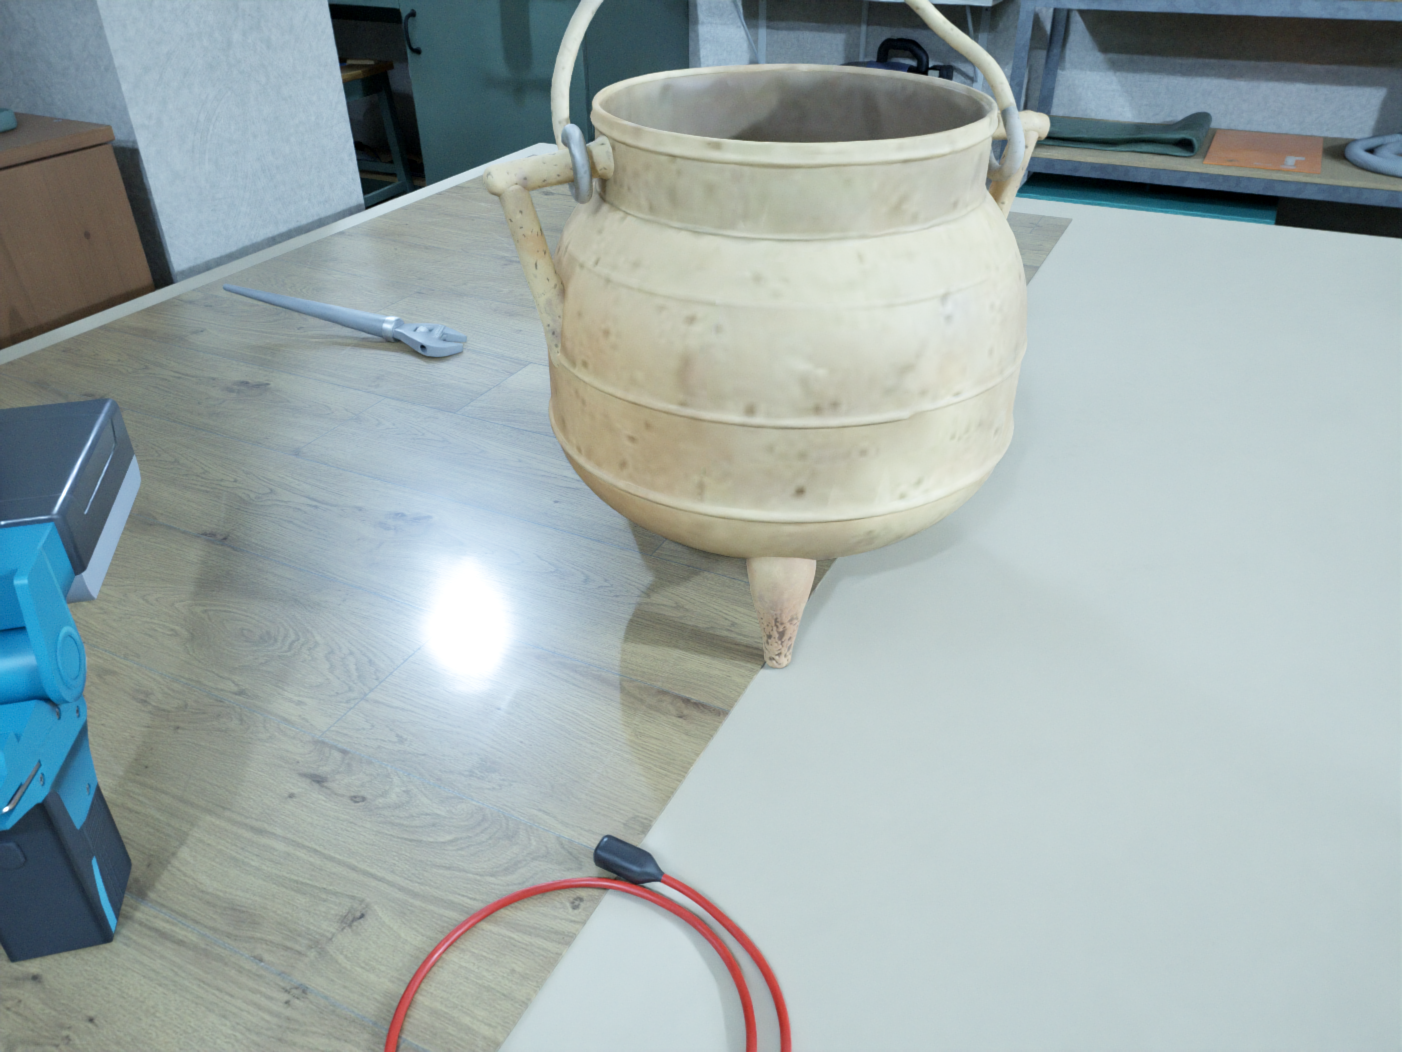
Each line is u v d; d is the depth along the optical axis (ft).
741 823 1.828
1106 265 4.167
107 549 1.741
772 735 2.006
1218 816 1.830
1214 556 2.485
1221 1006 1.536
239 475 2.845
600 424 1.990
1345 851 1.766
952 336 1.835
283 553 2.529
